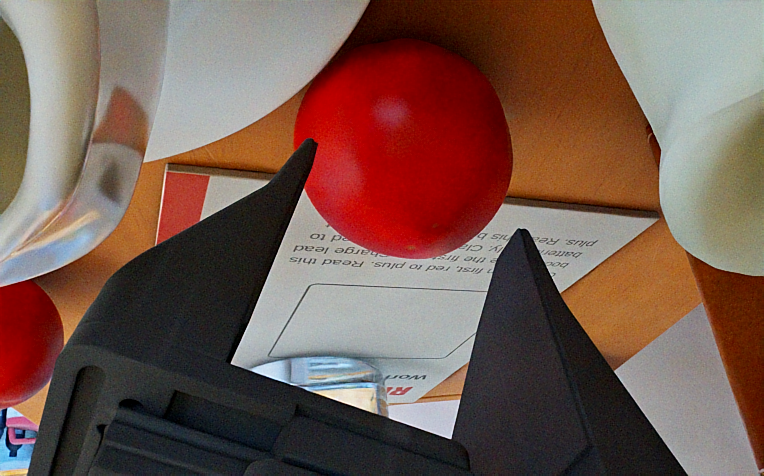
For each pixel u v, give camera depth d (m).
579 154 0.263
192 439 0.095
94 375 0.096
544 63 0.215
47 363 0.277
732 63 0.054
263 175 0.250
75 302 0.331
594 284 0.383
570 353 0.139
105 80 0.074
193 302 0.104
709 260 0.074
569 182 0.281
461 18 0.194
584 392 0.130
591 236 0.319
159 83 0.108
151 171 0.243
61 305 0.333
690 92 0.058
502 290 0.170
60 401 0.096
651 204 0.306
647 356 0.881
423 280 0.343
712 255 0.072
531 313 0.153
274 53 0.168
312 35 0.163
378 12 0.189
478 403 0.162
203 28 0.163
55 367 0.092
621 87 0.230
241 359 0.418
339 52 0.201
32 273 0.117
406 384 0.506
